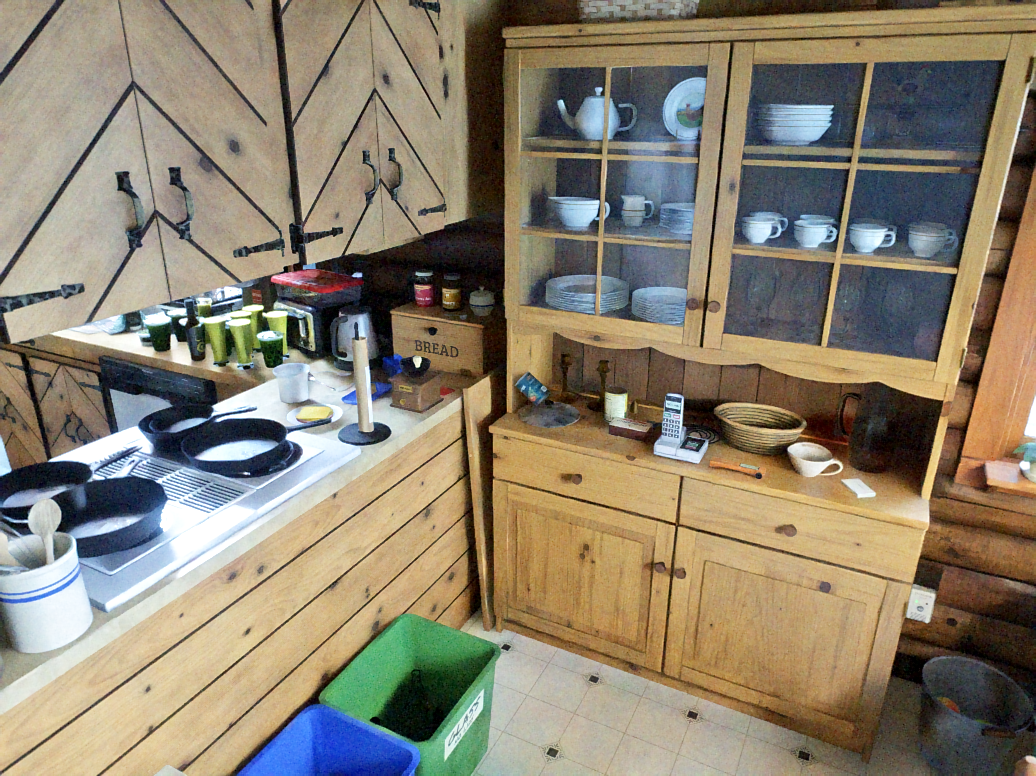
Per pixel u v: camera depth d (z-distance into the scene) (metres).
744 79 1.766
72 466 1.784
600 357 2.565
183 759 1.580
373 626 2.162
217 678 1.631
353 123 1.750
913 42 1.590
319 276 2.811
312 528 1.834
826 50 1.669
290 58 1.543
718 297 1.968
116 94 1.223
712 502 2.080
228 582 1.608
